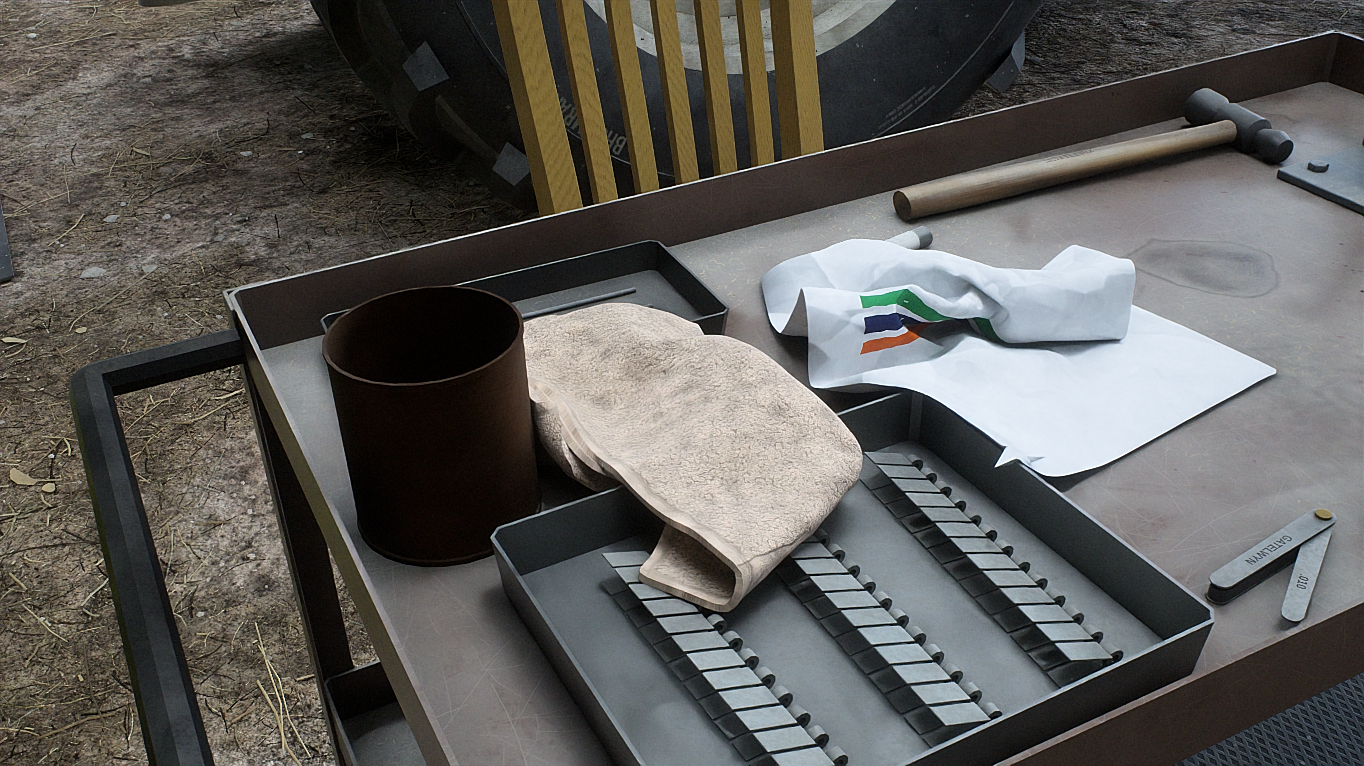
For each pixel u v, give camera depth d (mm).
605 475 707
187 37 4165
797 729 561
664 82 1711
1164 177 1060
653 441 703
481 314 707
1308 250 946
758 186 995
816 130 1841
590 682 560
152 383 804
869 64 2534
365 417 641
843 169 1024
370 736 1040
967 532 664
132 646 588
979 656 609
